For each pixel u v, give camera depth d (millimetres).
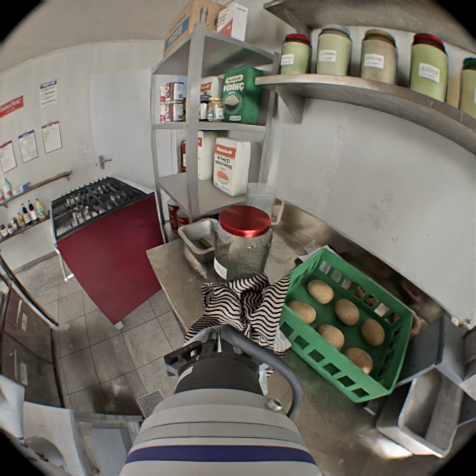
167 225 1353
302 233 786
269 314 341
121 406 619
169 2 438
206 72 761
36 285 1102
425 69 119
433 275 369
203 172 1075
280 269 590
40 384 340
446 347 133
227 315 338
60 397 453
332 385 280
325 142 583
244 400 68
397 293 477
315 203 725
